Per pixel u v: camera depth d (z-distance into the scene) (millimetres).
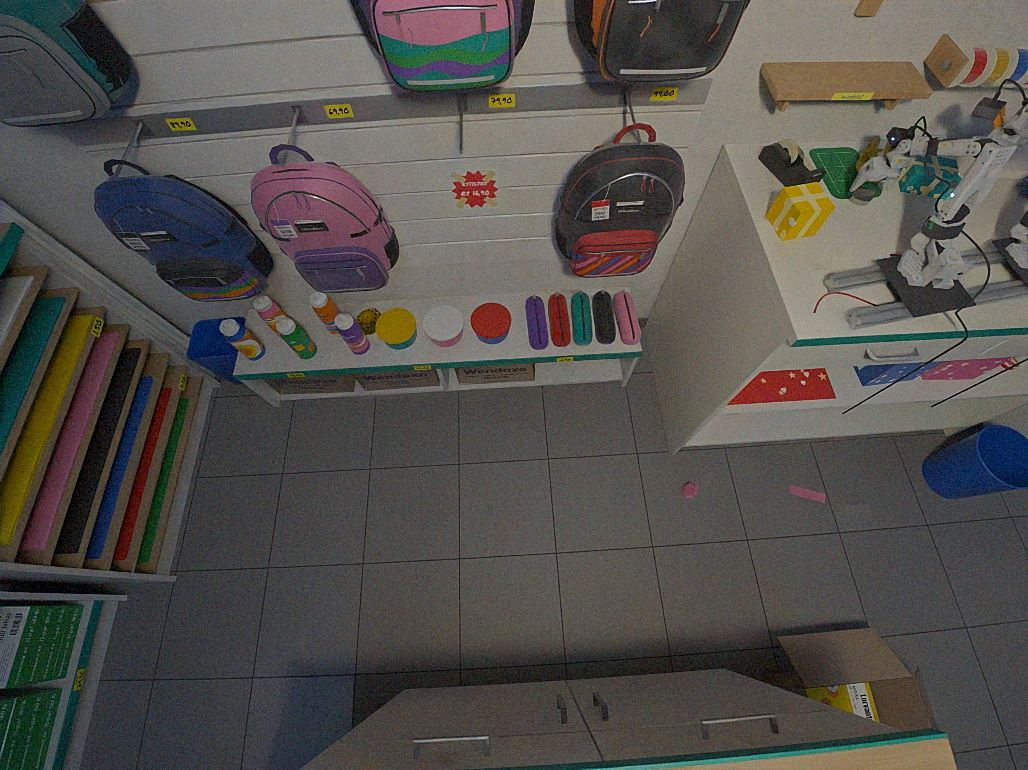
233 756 1350
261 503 1683
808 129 1139
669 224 1191
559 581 1552
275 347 1621
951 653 1423
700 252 1347
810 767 614
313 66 923
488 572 1569
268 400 1787
